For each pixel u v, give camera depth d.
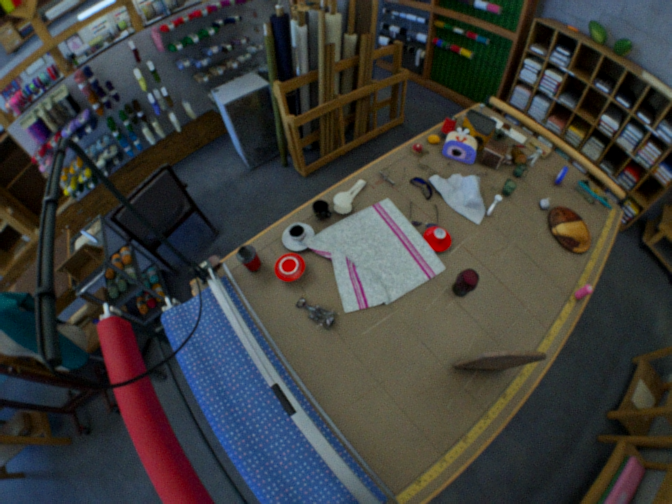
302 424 0.807
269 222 2.449
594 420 1.296
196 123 2.896
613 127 1.580
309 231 1.254
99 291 1.871
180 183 1.837
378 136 2.919
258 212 2.520
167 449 0.656
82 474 1.365
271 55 1.733
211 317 1.098
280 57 1.789
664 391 1.125
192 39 1.958
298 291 1.126
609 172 1.854
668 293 1.599
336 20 1.767
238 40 2.251
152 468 0.585
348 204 1.321
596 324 1.654
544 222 1.175
